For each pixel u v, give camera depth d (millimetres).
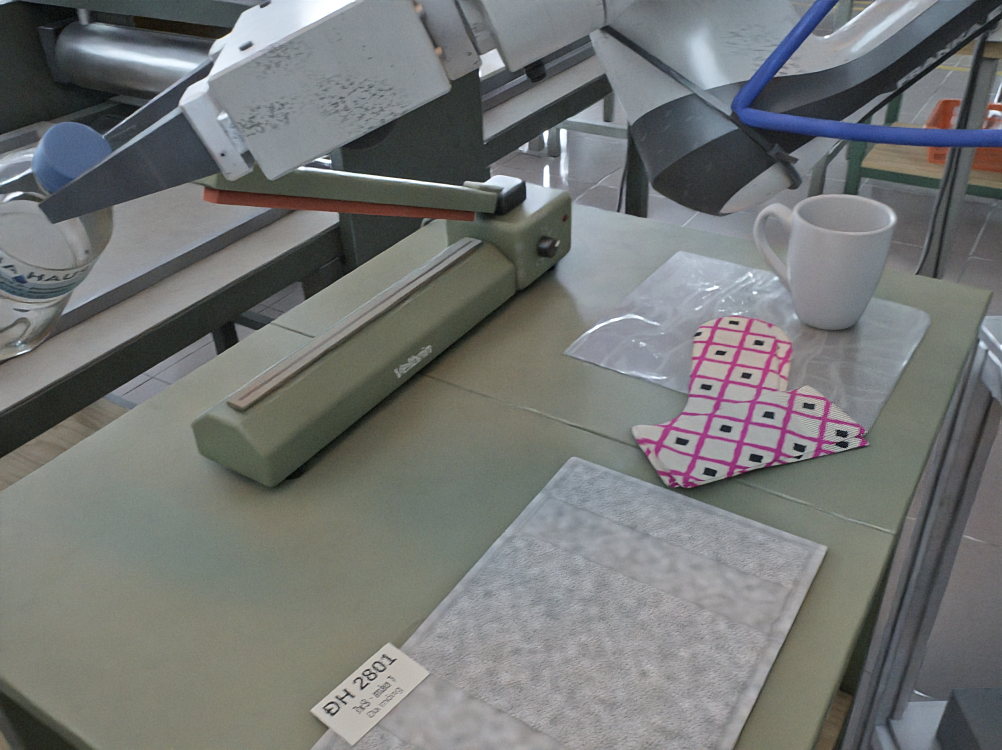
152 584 596
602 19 389
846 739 1429
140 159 371
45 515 657
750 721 492
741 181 434
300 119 351
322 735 496
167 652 549
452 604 564
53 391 982
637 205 2211
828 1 386
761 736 484
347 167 1243
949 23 405
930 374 755
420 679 518
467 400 754
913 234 2895
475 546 612
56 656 550
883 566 583
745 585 567
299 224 1296
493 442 705
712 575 576
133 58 1552
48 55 1696
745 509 630
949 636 1586
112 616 574
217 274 1176
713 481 650
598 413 731
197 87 361
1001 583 1680
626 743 480
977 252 2774
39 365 1009
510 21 370
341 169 1242
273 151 356
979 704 1187
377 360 730
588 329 840
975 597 1655
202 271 1185
